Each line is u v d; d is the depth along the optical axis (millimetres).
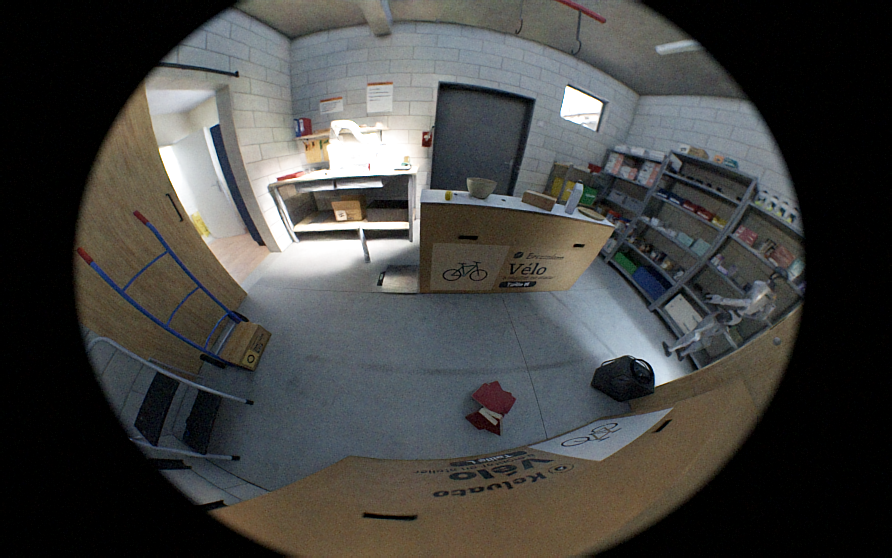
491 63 1061
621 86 924
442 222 982
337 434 563
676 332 938
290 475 301
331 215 2148
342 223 1948
